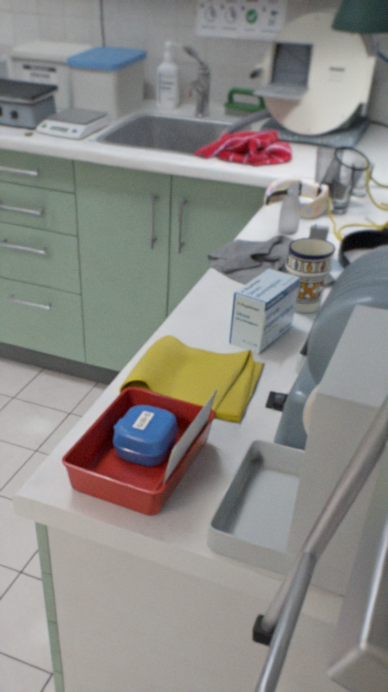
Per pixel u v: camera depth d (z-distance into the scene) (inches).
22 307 103.13
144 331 96.39
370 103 90.47
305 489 28.40
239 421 40.92
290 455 36.99
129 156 81.86
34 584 77.03
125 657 40.75
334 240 62.13
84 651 42.27
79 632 41.29
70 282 96.91
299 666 34.58
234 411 41.37
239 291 46.12
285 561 31.23
